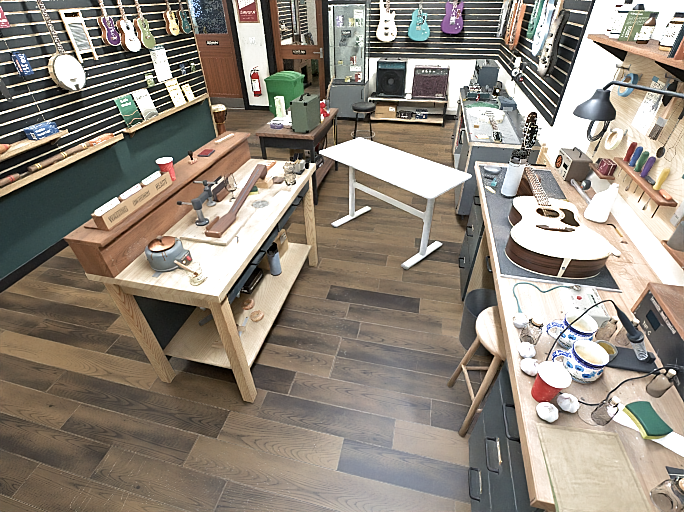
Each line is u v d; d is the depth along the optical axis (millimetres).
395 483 1600
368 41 5633
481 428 1446
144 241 1606
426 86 5546
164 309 1928
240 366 1719
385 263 2906
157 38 3888
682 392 944
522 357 1067
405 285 2685
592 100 1255
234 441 1764
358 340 2269
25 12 2596
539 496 770
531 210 1562
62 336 2330
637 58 1651
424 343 2240
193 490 1587
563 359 1017
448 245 3096
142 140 3905
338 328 2353
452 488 1578
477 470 1408
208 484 1607
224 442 1761
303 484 1603
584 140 2148
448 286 2667
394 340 2264
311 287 2685
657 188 1364
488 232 1634
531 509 872
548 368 936
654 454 832
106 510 1524
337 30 5648
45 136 2743
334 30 5650
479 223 2099
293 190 2088
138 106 3731
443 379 2029
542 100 2991
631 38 1485
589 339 1036
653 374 1008
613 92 1839
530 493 801
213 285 1418
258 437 1779
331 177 4274
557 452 841
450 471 1635
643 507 744
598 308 1155
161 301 1895
